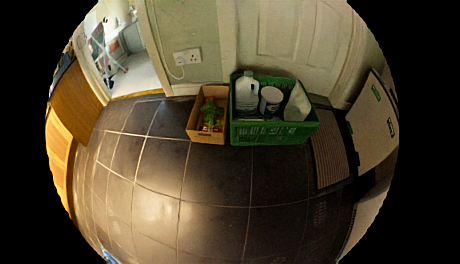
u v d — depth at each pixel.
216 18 0.384
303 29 0.383
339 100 0.615
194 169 0.553
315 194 0.415
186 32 0.448
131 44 1.702
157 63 0.588
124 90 1.016
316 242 0.230
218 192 0.491
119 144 0.644
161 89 0.893
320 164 0.491
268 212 0.418
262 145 0.595
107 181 0.486
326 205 0.357
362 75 0.316
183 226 0.398
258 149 0.586
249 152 0.582
